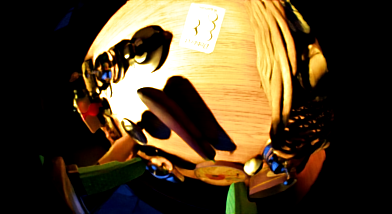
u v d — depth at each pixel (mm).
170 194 281
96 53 238
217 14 82
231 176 215
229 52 108
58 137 480
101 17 450
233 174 206
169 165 273
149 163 285
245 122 146
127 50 119
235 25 82
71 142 540
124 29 146
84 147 525
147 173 394
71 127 807
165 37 131
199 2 78
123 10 114
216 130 181
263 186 124
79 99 315
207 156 172
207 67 133
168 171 255
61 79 522
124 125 244
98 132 751
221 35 99
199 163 262
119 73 201
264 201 140
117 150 308
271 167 102
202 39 113
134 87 221
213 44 111
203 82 147
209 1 71
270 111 115
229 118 157
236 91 131
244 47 94
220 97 147
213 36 105
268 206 97
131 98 248
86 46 650
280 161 84
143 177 356
